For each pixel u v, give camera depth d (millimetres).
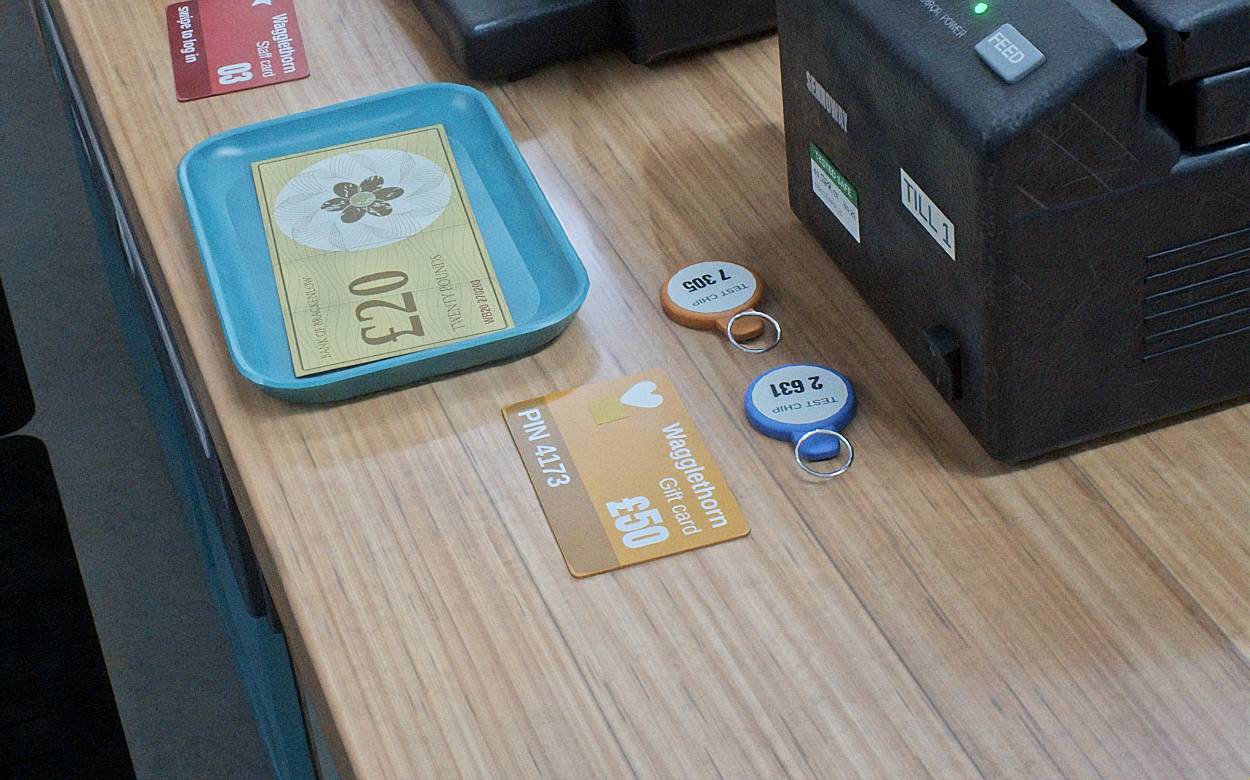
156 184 910
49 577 2168
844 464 717
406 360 767
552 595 688
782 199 841
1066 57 642
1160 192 661
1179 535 671
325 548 719
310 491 743
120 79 984
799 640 658
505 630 678
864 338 768
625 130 895
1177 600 651
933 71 670
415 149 892
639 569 692
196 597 2129
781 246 817
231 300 818
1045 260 662
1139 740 611
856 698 637
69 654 2078
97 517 2243
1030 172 647
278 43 988
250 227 866
